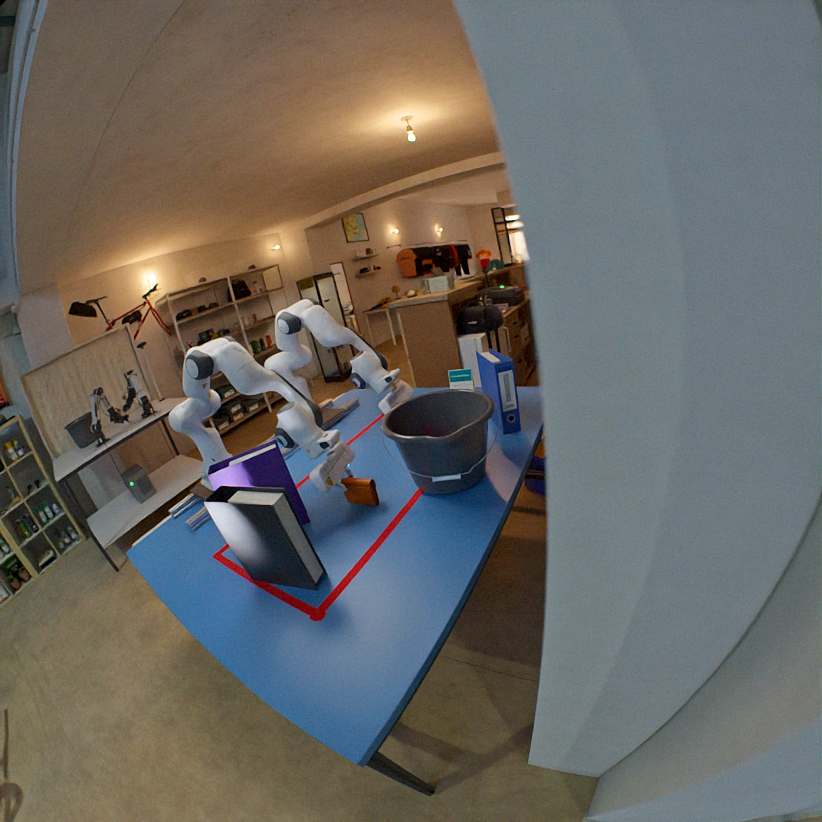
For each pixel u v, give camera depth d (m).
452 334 2.441
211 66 0.819
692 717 0.273
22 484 2.130
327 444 1.032
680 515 0.226
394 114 1.918
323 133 1.974
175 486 2.710
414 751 0.885
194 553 1.036
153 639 1.427
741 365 0.162
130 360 2.926
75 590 1.802
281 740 0.946
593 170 0.158
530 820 0.567
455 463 1.006
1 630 1.238
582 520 0.274
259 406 4.672
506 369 1.250
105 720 0.876
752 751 0.116
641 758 0.386
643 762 0.365
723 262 0.143
